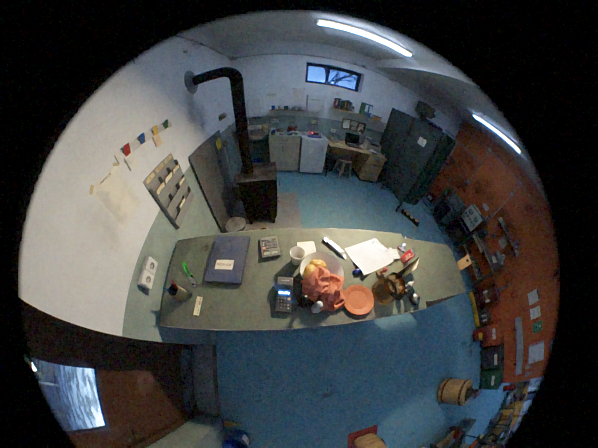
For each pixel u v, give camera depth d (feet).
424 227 7.957
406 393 4.219
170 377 3.214
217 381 4.473
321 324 2.423
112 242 1.240
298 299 2.576
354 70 2.392
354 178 9.407
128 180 1.256
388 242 3.149
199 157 3.314
